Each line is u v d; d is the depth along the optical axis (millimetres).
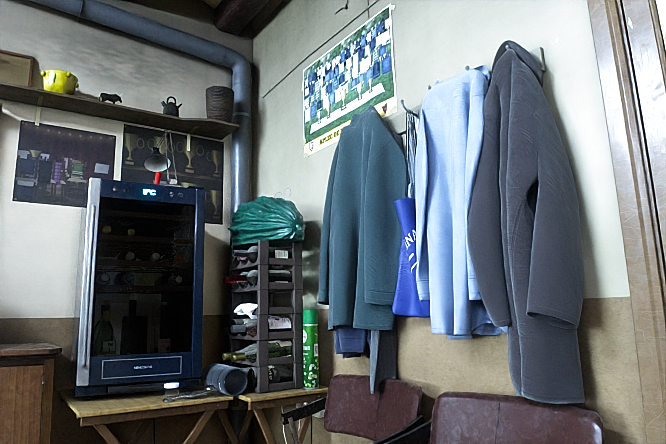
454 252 1412
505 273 1266
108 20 2484
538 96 1302
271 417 2507
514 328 1232
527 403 1251
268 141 2808
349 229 1865
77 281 2169
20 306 2139
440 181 1546
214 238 2743
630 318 1149
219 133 2763
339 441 2027
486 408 1338
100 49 2538
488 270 1257
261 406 1872
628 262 1148
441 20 1757
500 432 1284
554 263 1126
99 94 2499
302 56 2573
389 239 1726
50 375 1754
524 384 1161
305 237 2388
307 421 1999
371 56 2066
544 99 1309
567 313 1096
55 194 2299
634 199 1151
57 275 2248
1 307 2095
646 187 1133
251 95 3045
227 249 2778
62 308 2237
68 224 2313
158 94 2688
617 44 1209
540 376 1138
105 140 2479
